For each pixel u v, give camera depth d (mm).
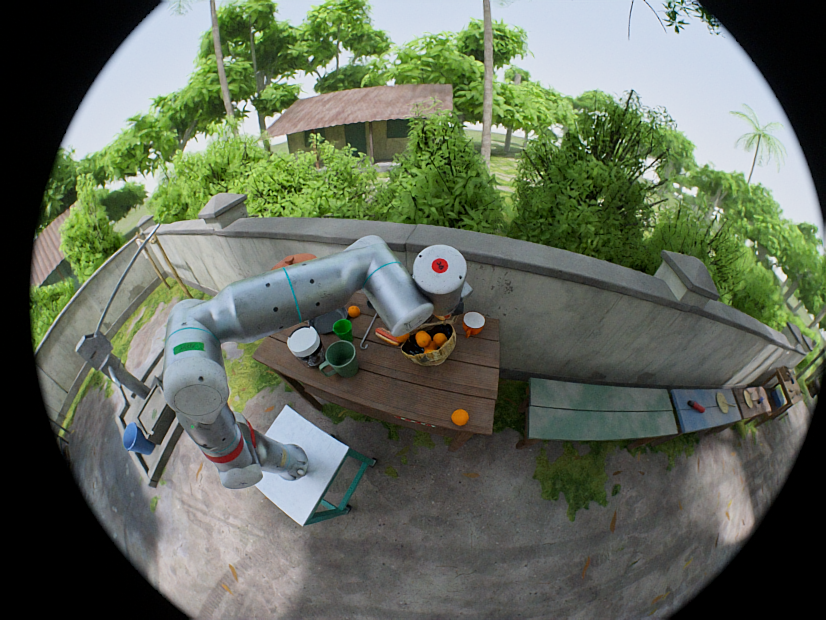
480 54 8445
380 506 957
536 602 417
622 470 980
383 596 510
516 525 854
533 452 1207
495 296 1114
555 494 969
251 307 260
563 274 906
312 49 6722
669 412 877
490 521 892
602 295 932
